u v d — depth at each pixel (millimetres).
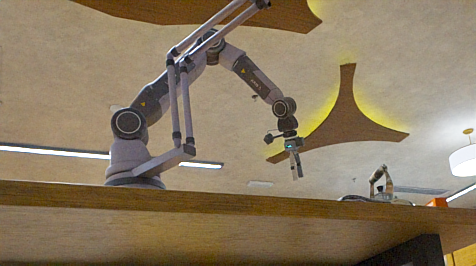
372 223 1264
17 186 893
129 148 1436
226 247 1299
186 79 1381
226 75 4473
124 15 3507
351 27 4081
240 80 4571
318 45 4243
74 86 4344
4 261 1173
